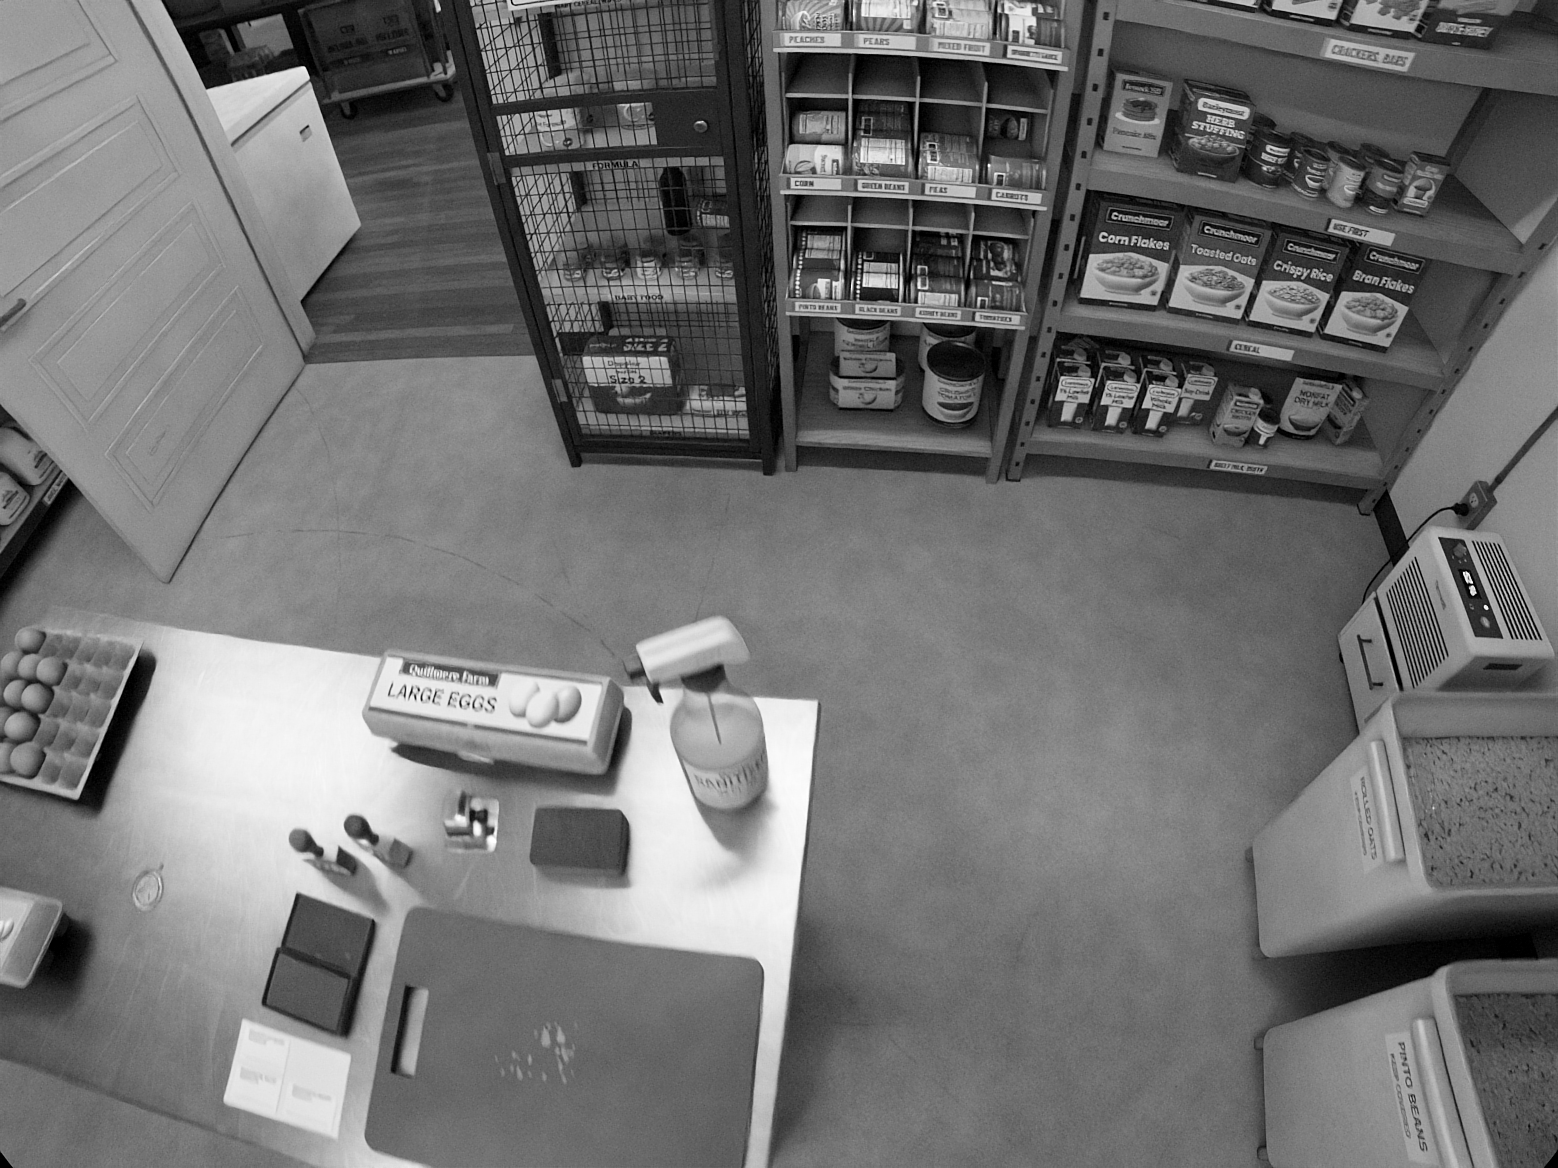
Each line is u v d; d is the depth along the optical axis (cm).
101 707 90.9
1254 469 204.9
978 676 188.2
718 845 82.0
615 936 76.6
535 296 182.9
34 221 147.3
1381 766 101.0
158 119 175.2
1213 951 145.8
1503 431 149.8
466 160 364.5
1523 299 141.4
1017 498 218.8
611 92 140.9
